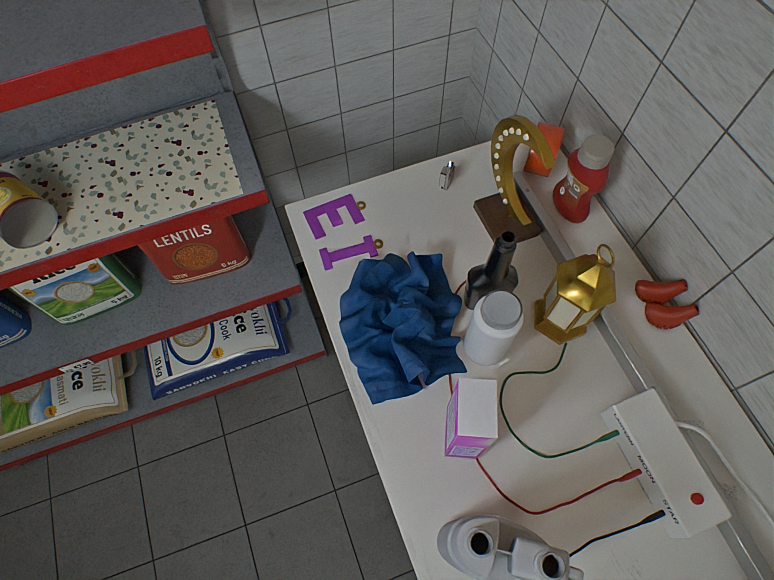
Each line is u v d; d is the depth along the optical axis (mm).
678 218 810
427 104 1406
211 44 672
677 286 833
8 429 1472
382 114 1377
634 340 854
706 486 691
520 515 736
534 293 900
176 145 1021
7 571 1513
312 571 1496
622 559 705
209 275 1320
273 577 1491
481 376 834
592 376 828
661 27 713
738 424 784
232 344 1572
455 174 1028
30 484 1631
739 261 721
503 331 716
